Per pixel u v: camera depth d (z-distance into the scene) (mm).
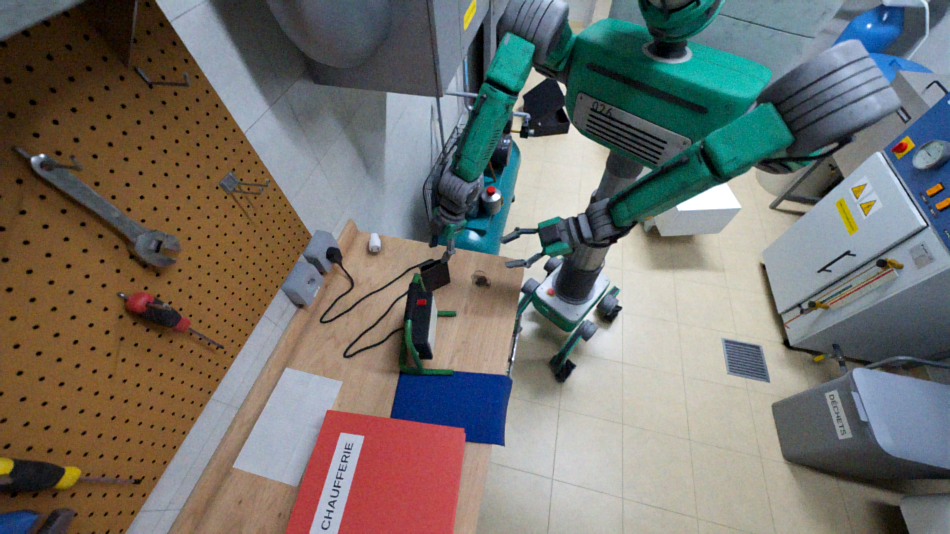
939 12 1936
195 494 727
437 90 814
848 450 1268
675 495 1489
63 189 422
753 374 1760
